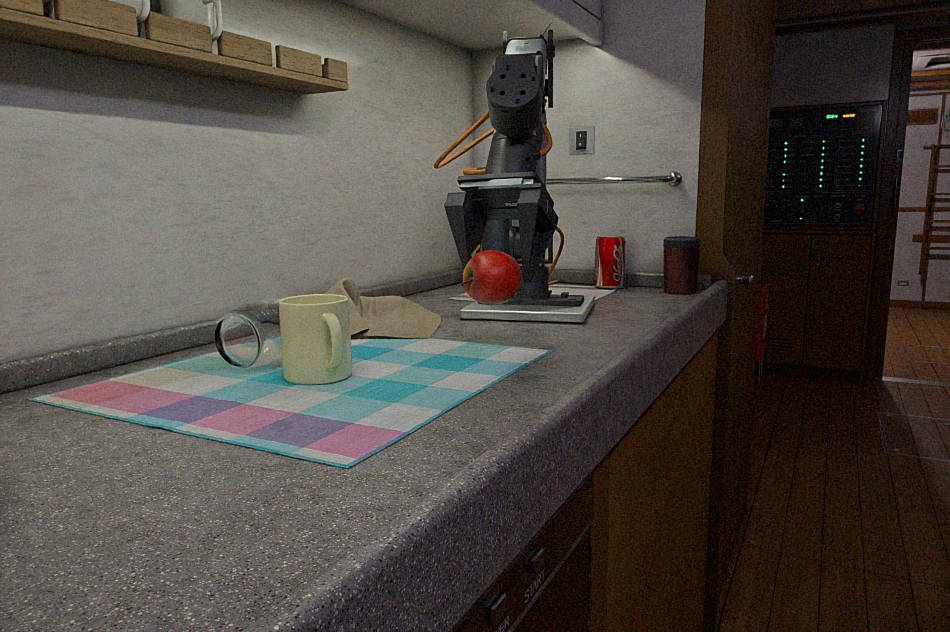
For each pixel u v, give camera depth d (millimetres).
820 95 3932
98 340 888
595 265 1562
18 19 691
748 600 1927
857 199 3927
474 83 1722
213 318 1051
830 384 4064
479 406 707
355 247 1350
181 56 864
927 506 2484
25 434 641
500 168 807
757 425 3368
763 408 3631
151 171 939
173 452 590
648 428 986
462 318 1201
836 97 3897
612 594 872
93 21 759
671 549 1217
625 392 799
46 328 828
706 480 1542
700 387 1374
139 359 927
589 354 930
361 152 1345
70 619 357
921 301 6596
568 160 1641
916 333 5471
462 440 610
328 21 1234
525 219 774
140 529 453
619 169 1588
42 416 694
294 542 433
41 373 811
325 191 1259
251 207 1103
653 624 1121
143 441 618
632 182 1525
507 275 772
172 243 977
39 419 684
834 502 2526
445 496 446
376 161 1391
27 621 355
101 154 874
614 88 1563
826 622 1824
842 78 3868
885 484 2674
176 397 750
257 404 720
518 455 529
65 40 769
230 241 1070
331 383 798
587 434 680
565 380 801
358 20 1308
